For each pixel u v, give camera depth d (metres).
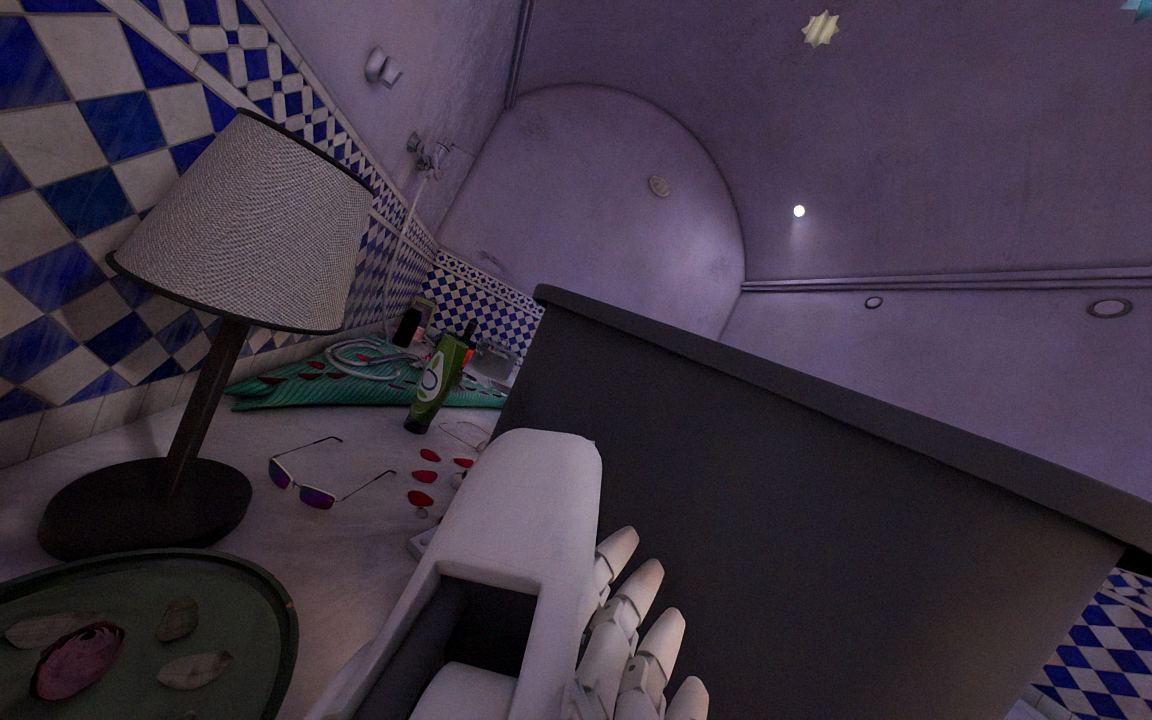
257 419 0.451
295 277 0.234
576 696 0.057
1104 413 0.880
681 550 0.147
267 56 0.293
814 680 0.107
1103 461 0.849
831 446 0.122
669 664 0.106
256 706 0.172
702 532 0.144
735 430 0.146
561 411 0.217
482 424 0.922
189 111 0.251
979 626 0.090
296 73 0.336
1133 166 0.890
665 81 1.843
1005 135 1.103
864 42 1.227
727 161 2.215
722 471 0.145
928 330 1.381
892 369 1.448
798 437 0.130
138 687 0.154
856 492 0.114
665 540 0.153
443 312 1.857
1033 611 0.087
